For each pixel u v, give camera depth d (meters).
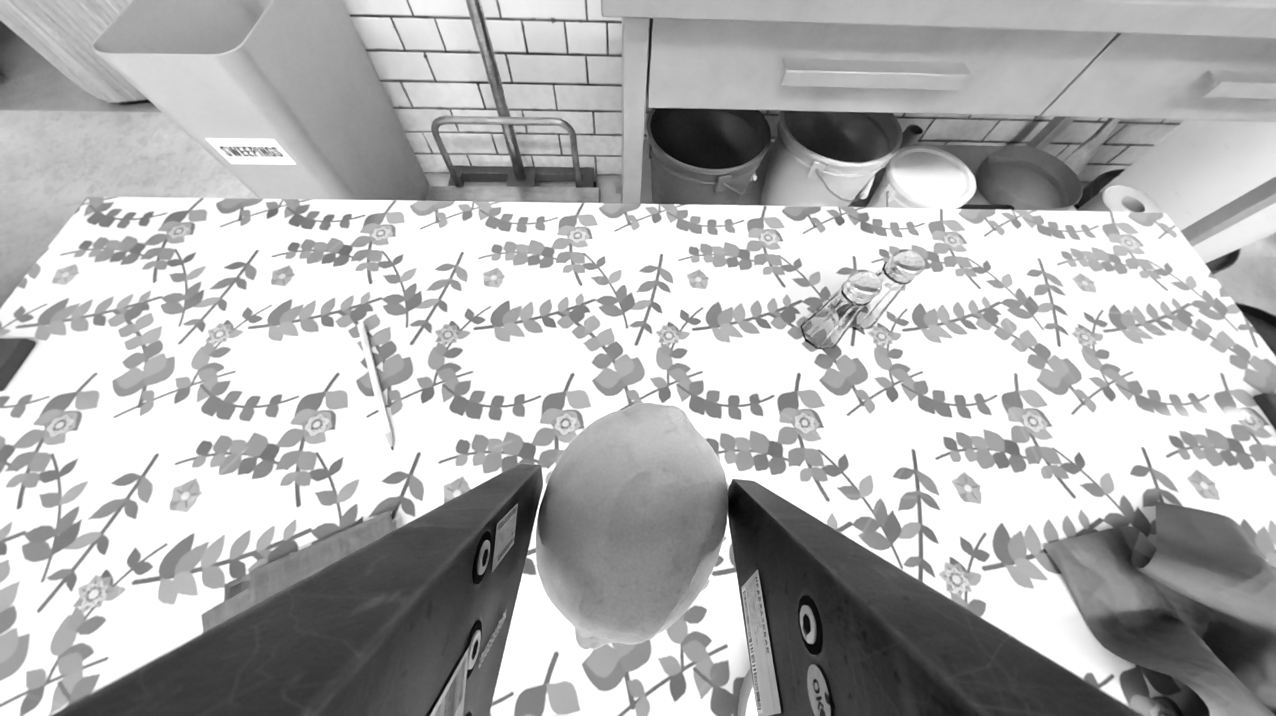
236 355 0.454
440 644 0.054
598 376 0.457
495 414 0.434
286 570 0.358
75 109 1.700
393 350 0.463
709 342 0.481
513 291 0.503
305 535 0.378
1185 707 0.343
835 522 0.399
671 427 0.112
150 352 0.452
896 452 0.431
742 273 0.526
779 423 0.440
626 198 0.890
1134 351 0.494
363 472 0.404
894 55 0.640
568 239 0.541
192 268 0.502
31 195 1.491
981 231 0.572
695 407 0.445
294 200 0.555
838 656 0.058
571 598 0.098
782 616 0.077
